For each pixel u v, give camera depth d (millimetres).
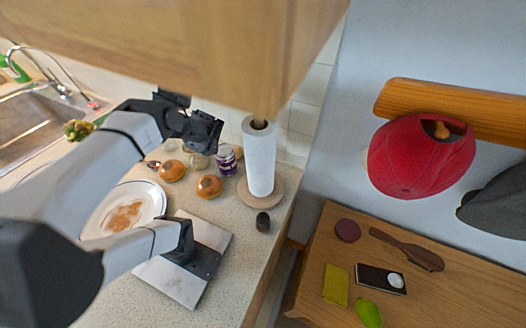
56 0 185
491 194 406
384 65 403
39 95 1068
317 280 632
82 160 236
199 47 152
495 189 404
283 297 1249
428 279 632
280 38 125
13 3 216
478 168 474
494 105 363
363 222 742
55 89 999
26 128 1129
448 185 394
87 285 224
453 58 355
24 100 1094
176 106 386
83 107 987
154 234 367
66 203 208
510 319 578
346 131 550
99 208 647
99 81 928
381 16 354
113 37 186
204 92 185
